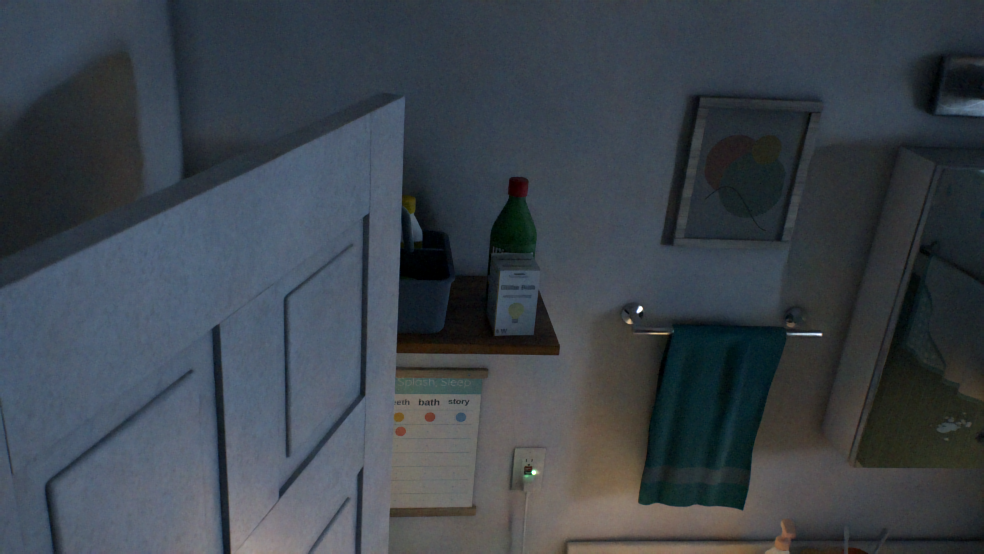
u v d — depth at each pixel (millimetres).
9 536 587
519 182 1499
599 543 2012
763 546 2059
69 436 639
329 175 963
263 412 913
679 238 1709
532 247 1540
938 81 1637
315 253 985
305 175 907
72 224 1008
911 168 1658
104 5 1108
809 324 1844
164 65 1407
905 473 2042
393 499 1902
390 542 1957
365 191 1073
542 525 1987
